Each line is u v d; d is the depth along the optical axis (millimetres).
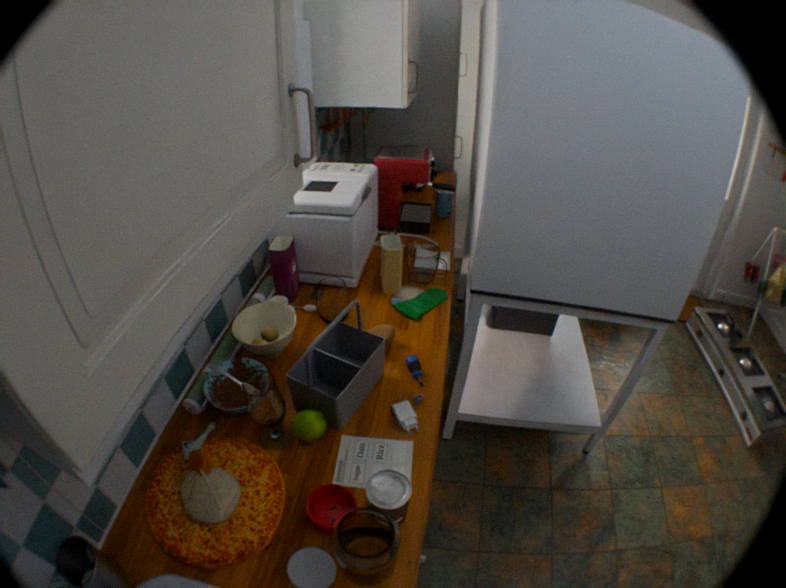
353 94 1370
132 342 314
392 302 1154
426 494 702
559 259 1108
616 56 698
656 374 2061
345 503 681
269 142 530
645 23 606
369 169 1256
